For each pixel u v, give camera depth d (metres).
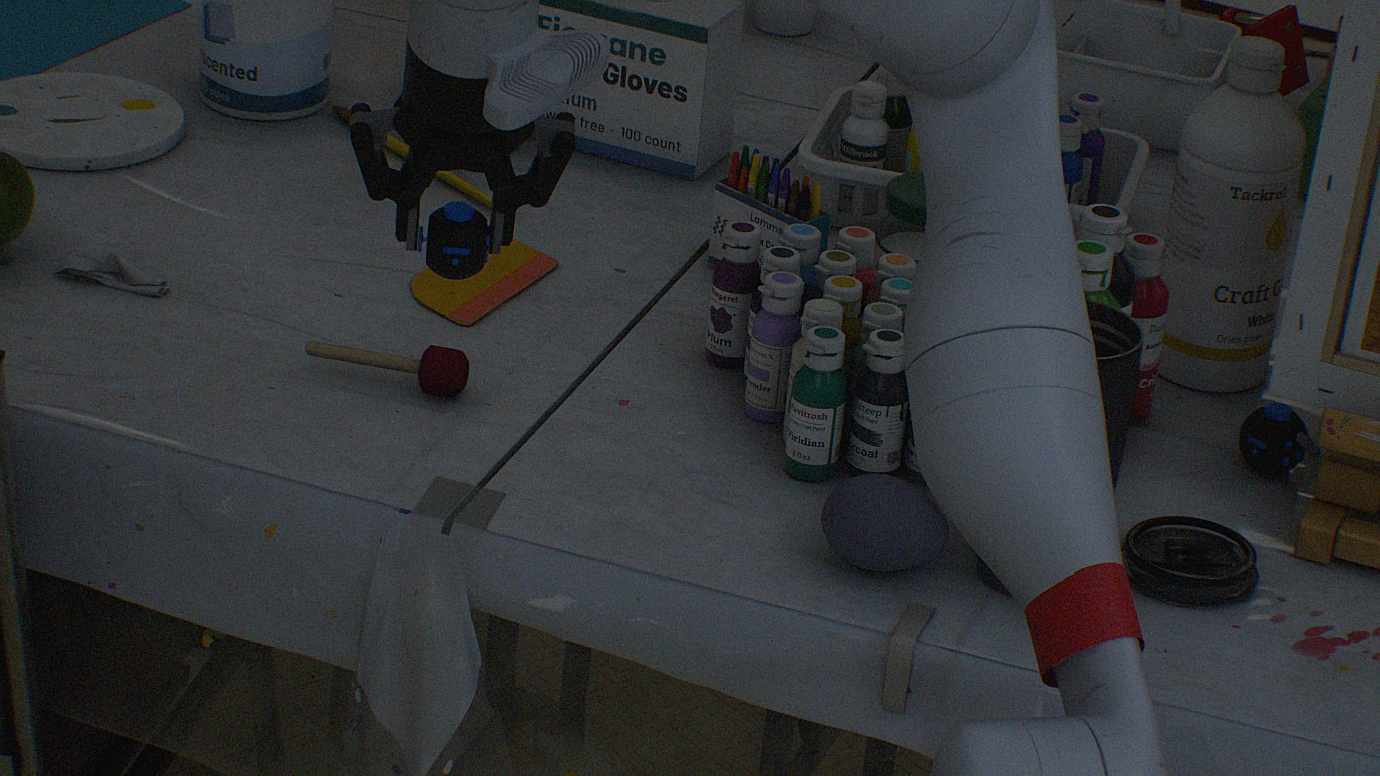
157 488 2.253
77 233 2.522
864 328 2.286
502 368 2.384
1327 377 2.218
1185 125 2.396
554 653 3.462
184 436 2.257
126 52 2.837
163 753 2.507
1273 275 2.414
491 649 2.877
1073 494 1.634
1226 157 2.367
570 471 2.261
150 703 2.547
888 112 2.669
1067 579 1.631
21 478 2.285
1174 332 2.437
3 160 2.447
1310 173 2.768
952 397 1.656
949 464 1.655
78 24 2.882
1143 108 2.823
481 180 2.664
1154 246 2.344
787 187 2.495
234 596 2.256
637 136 2.702
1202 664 2.109
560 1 2.684
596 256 2.559
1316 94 2.767
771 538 2.205
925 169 1.774
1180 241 2.413
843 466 2.300
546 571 2.172
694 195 2.673
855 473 2.281
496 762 3.277
